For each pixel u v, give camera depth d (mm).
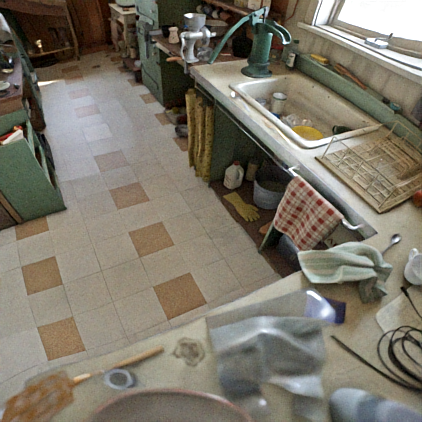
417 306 671
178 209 1974
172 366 578
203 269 1678
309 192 973
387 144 1044
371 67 1171
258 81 1426
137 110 2777
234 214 1880
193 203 2017
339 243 1216
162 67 2468
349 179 980
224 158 1918
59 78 3266
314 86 1432
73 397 512
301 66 1552
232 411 427
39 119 2428
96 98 2910
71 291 1550
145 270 1658
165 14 2033
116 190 2066
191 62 1617
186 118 2564
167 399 467
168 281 1619
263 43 1328
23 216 1795
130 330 1430
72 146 2374
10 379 1216
